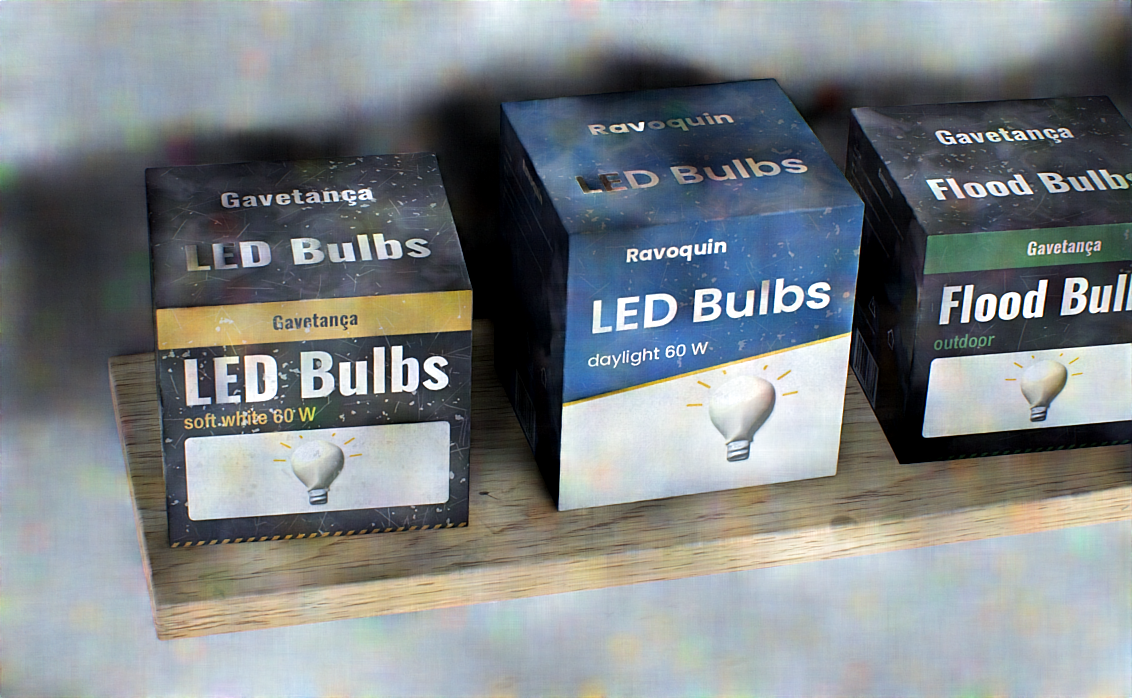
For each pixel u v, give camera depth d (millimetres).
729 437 1175
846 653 1486
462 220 1279
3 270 1234
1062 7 1294
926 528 1184
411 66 1229
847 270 1144
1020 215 1165
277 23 1201
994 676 1524
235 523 1141
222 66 1206
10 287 1240
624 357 1138
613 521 1169
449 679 1428
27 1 1166
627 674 1456
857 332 1262
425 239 1131
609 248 1107
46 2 1168
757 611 1454
